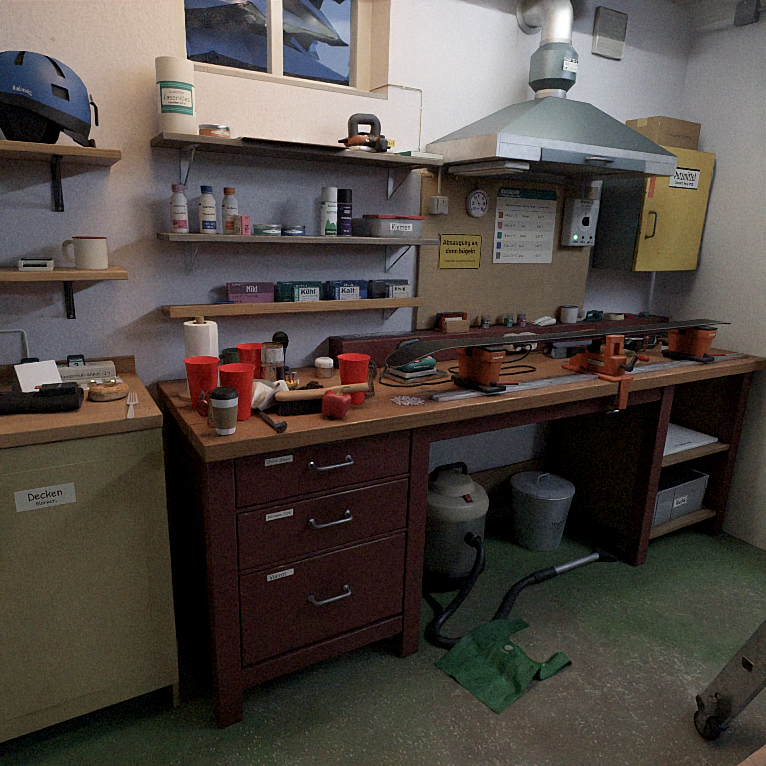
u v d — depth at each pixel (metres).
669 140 2.492
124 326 1.773
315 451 1.551
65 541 1.392
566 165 2.094
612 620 2.117
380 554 1.749
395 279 2.169
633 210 2.494
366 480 1.657
